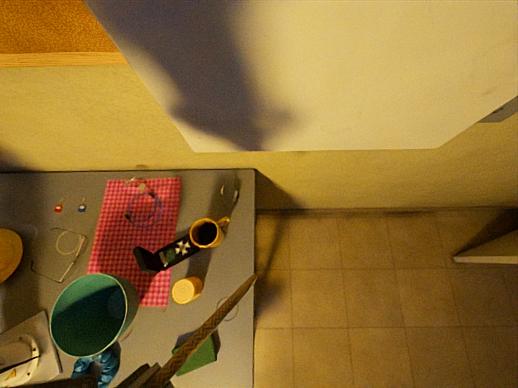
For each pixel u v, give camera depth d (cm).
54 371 56.0
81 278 52.0
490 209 138.2
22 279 63.4
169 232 66.6
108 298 60.8
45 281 63.1
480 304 125.3
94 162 67.1
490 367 116.5
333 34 14.6
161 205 68.8
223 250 65.0
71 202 69.9
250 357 57.0
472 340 120.2
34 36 27.4
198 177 71.8
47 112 44.1
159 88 19.0
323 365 117.8
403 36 14.7
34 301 61.6
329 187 94.1
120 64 31.7
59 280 63.2
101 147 58.2
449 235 136.7
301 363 118.2
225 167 72.0
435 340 120.4
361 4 12.8
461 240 135.7
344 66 17.0
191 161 67.2
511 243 115.8
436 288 128.0
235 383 55.4
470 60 16.6
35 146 57.3
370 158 66.6
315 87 19.1
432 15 13.5
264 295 128.2
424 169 75.6
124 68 34.1
